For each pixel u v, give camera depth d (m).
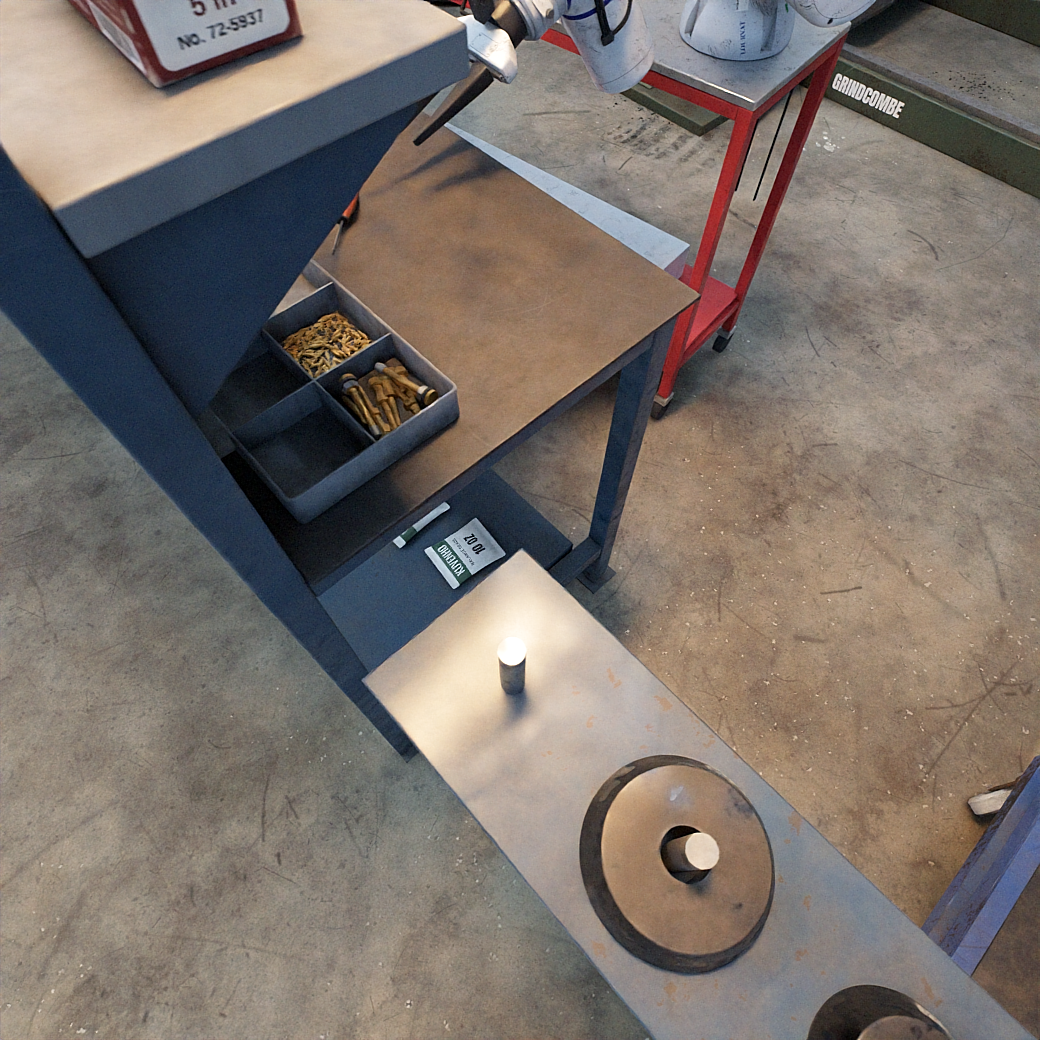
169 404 0.414
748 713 1.440
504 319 0.847
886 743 1.409
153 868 1.287
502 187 0.983
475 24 0.888
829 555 1.632
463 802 0.602
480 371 0.803
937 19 2.974
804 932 0.553
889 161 2.443
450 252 0.911
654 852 0.542
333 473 0.669
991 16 2.906
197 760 1.388
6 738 1.409
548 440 1.806
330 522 0.697
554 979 1.200
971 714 1.440
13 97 0.346
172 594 1.577
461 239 0.925
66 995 1.186
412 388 0.742
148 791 1.357
